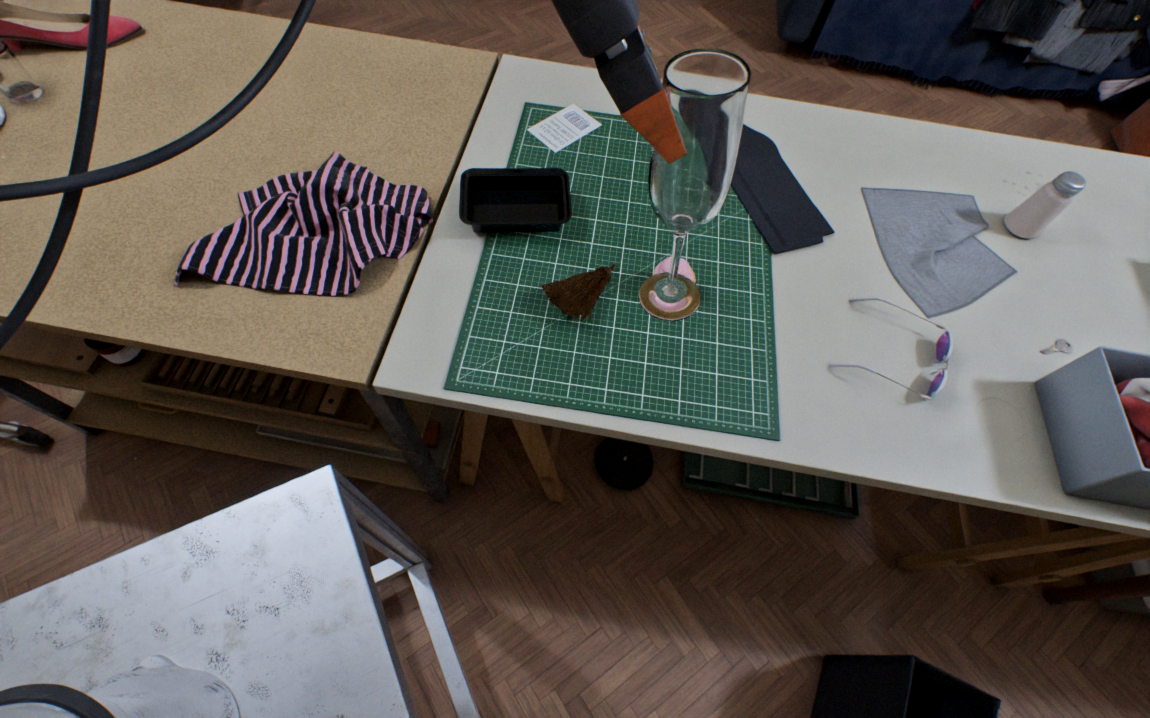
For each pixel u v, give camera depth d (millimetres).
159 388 1043
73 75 985
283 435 1338
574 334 772
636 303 804
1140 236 929
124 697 473
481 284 806
